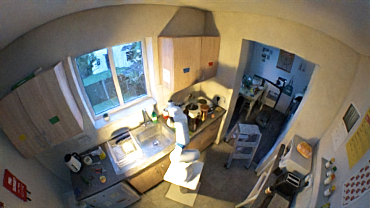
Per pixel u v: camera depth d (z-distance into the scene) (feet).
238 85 5.951
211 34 5.314
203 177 5.936
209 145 7.871
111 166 3.427
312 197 1.249
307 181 1.849
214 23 4.923
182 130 3.227
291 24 2.546
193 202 4.677
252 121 9.785
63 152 2.951
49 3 0.696
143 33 3.698
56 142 2.031
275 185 2.643
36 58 1.512
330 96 2.134
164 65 4.394
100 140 4.133
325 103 2.353
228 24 4.445
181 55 4.003
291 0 1.151
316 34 1.959
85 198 2.209
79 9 1.806
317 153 2.374
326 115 2.366
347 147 0.890
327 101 2.270
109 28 2.855
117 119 4.415
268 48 9.719
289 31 2.722
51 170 2.534
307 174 2.254
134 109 5.002
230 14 4.150
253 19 3.552
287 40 2.923
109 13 2.608
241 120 9.940
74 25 2.052
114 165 3.477
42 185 1.495
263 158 6.150
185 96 6.674
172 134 4.928
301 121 3.324
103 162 3.490
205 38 4.385
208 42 4.597
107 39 2.982
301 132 3.381
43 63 1.757
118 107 4.832
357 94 0.917
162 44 4.014
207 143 6.988
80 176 2.669
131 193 3.843
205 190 5.263
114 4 2.505
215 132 7.051
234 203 4.454
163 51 4.121
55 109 1.870
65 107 2.077
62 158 2.961
